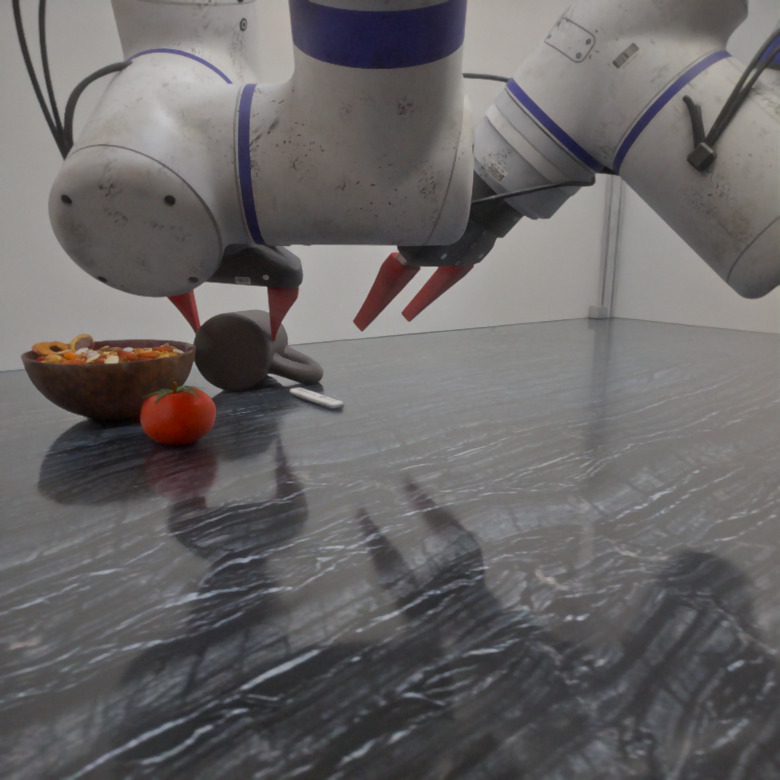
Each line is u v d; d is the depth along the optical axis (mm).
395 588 304
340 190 387
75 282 850
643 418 611
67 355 546
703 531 368
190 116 380
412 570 321
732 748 208
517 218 527
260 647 259
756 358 951
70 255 386
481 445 525
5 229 793
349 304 1106
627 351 1009
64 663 248
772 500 413
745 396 705
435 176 384
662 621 279
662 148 426
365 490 427
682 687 237
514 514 389
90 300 865
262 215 399
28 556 333
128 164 345
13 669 245
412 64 336
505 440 539
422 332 1213
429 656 254
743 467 476
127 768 199
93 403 549
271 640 264
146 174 347
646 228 1412
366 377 796
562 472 463
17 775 196
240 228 407
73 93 407
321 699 229
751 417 617
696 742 210
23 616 280
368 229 409
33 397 682
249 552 339
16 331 821
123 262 388
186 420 501
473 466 475
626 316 1480
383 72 336
